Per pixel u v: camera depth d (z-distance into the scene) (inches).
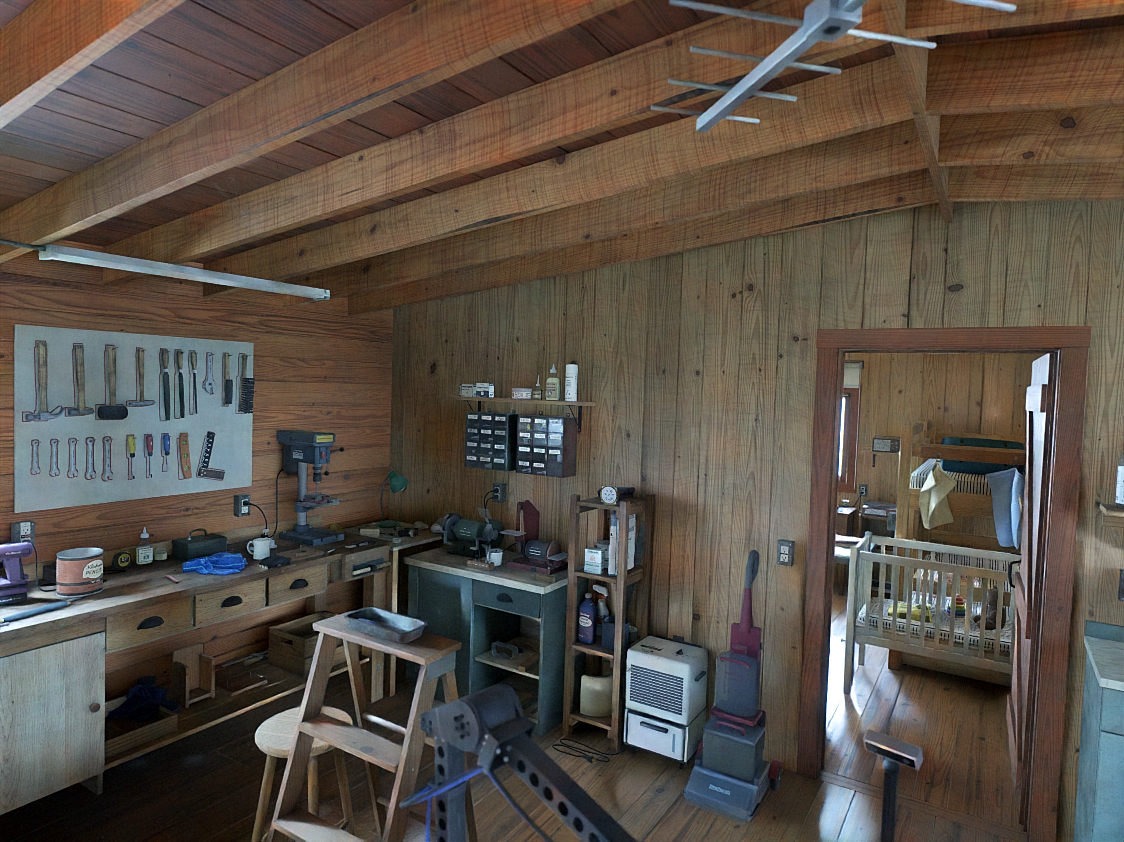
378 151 87.47
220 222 105.39
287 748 87.43
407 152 84.87
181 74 68.69
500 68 71.20
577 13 51.42
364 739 78.58
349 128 82.82
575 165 93.66
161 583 117.63
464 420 171.75
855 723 151.34
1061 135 80.54
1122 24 63.12
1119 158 78.05
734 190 100.94
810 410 128.23
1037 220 109.48
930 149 82.08
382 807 93.93
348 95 63.67
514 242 121.73
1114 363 104.79
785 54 40.49
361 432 176.83
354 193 89.90
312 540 147.27
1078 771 107.69
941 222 116.46
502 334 165.07
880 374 255.47
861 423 259.25
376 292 165.77
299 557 135.97
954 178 102.26
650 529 143.88
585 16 51.86
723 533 137.47
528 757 36.30
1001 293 112.20
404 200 109.23
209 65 67.37
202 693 130.48
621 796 121.36
